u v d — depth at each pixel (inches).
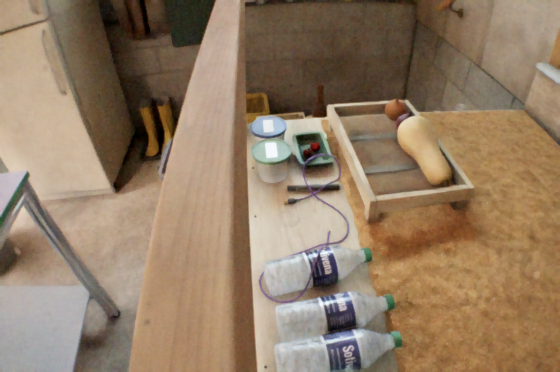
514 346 22.12
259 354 23.66
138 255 70.17
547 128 43.69
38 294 51.96
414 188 35.82
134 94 93.89
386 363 22.67
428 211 33.26
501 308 24.84
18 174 36.30
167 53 87.15
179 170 6.94
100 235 74.36
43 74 58.65
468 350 22.35
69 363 43.21
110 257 69.69
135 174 90.39
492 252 28.91
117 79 87.14
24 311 49.17
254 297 27.29
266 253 30.57
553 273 26.45
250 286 8.05
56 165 73.95
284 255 30.35
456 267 28.04
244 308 6.02
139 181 88.16
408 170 34.84
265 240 31.67
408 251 29.81
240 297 5.58
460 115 46.53
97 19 73.59
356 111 43.19
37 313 49.13
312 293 27.41
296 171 38.75
